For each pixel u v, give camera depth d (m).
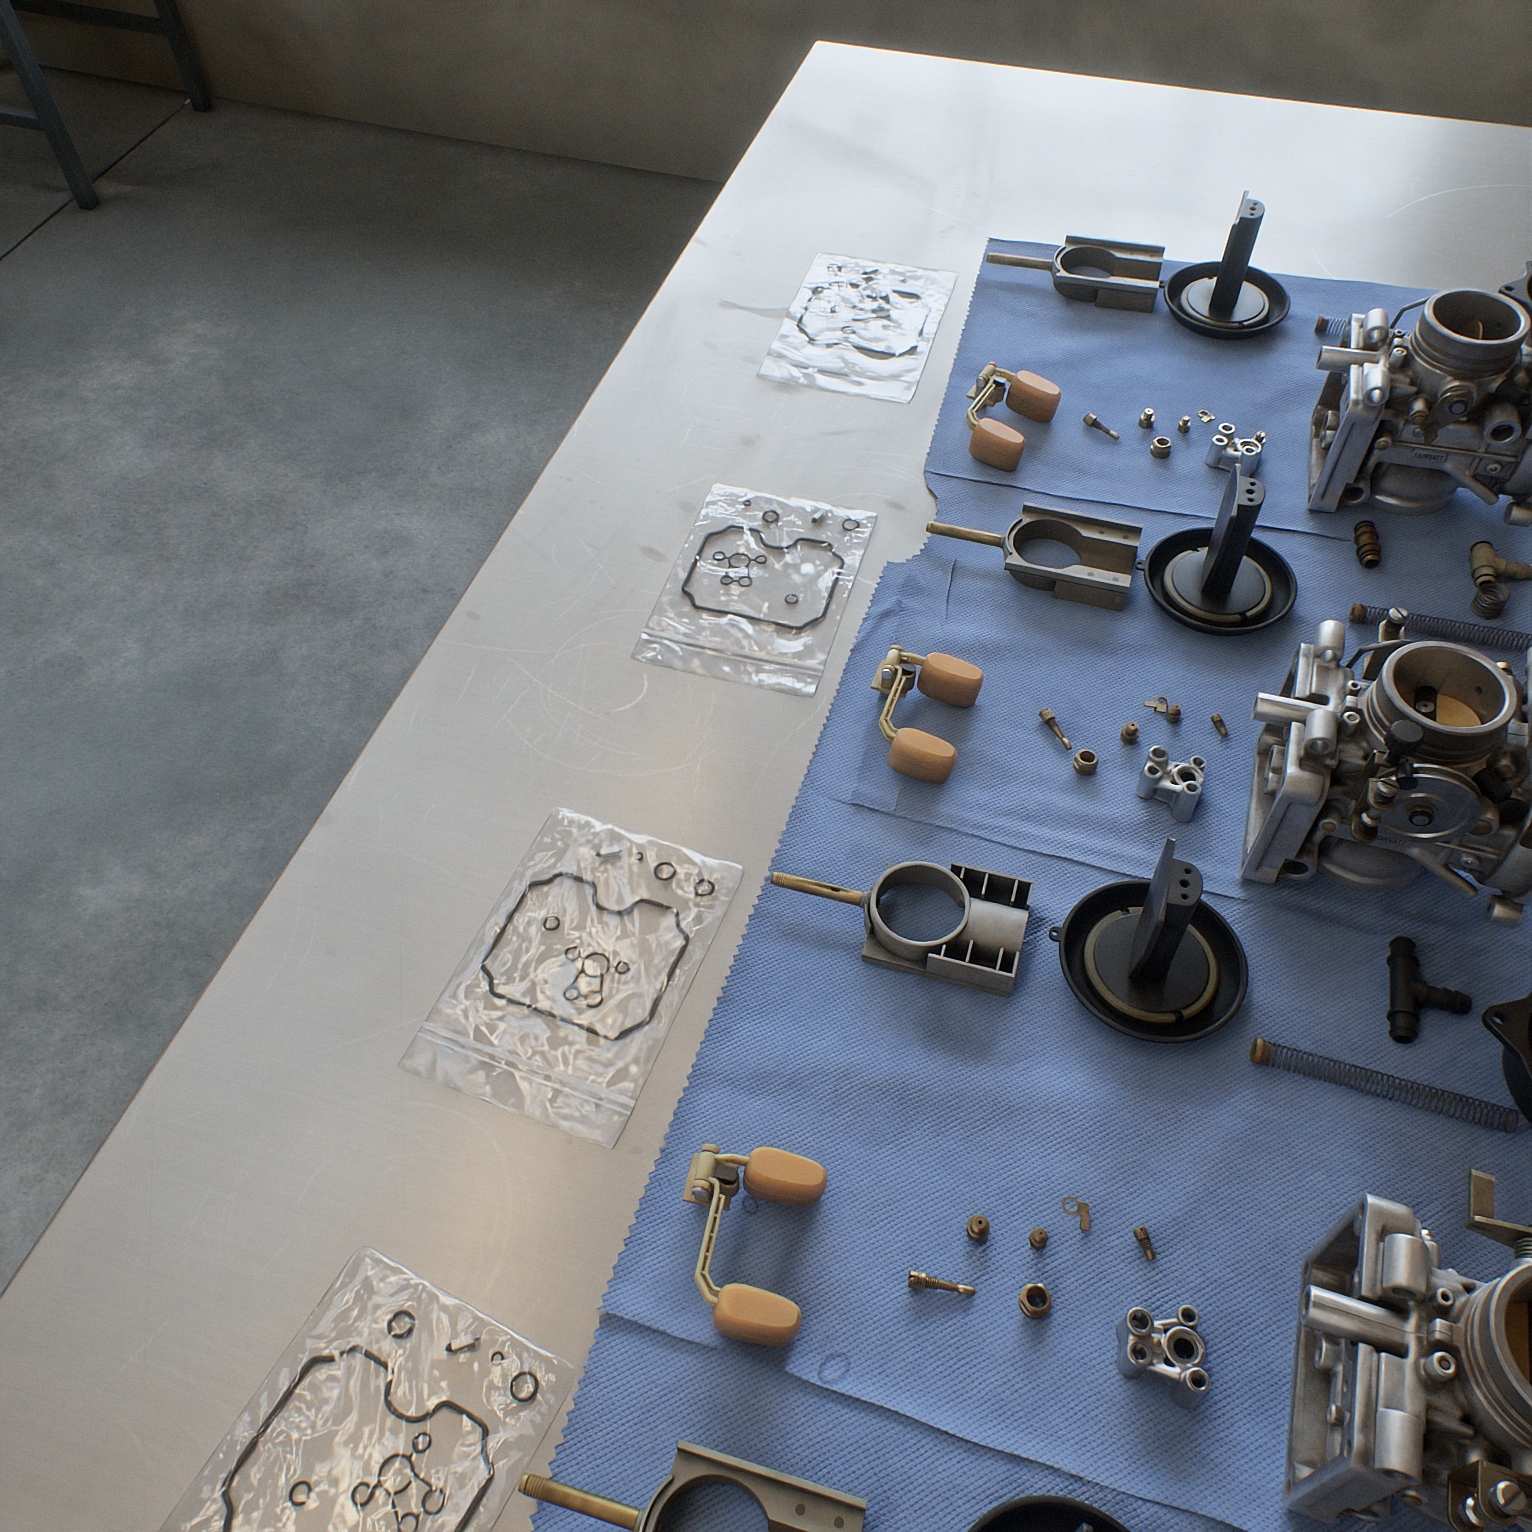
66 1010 1.535
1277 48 2.147
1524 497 0.666
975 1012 0.521
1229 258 0.766
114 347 2.310
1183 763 0.583
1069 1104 0.496
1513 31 2.038
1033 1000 0.524
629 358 0.784
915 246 0.852
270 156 2.693
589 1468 0.426
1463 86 2.111
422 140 2.728
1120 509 0.698
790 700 0.621
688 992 0.529
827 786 0.590
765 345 0.790
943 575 0.669
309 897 0.559
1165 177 0.896
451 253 2.479
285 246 2.497
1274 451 0.724
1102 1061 0.507
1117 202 0.879
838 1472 0.425
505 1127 0.496
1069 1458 0.426
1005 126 0.941
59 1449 0.434
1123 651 0.636
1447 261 0.829
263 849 1.667
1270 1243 0.466
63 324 2.351
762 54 2.405
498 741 0.609
